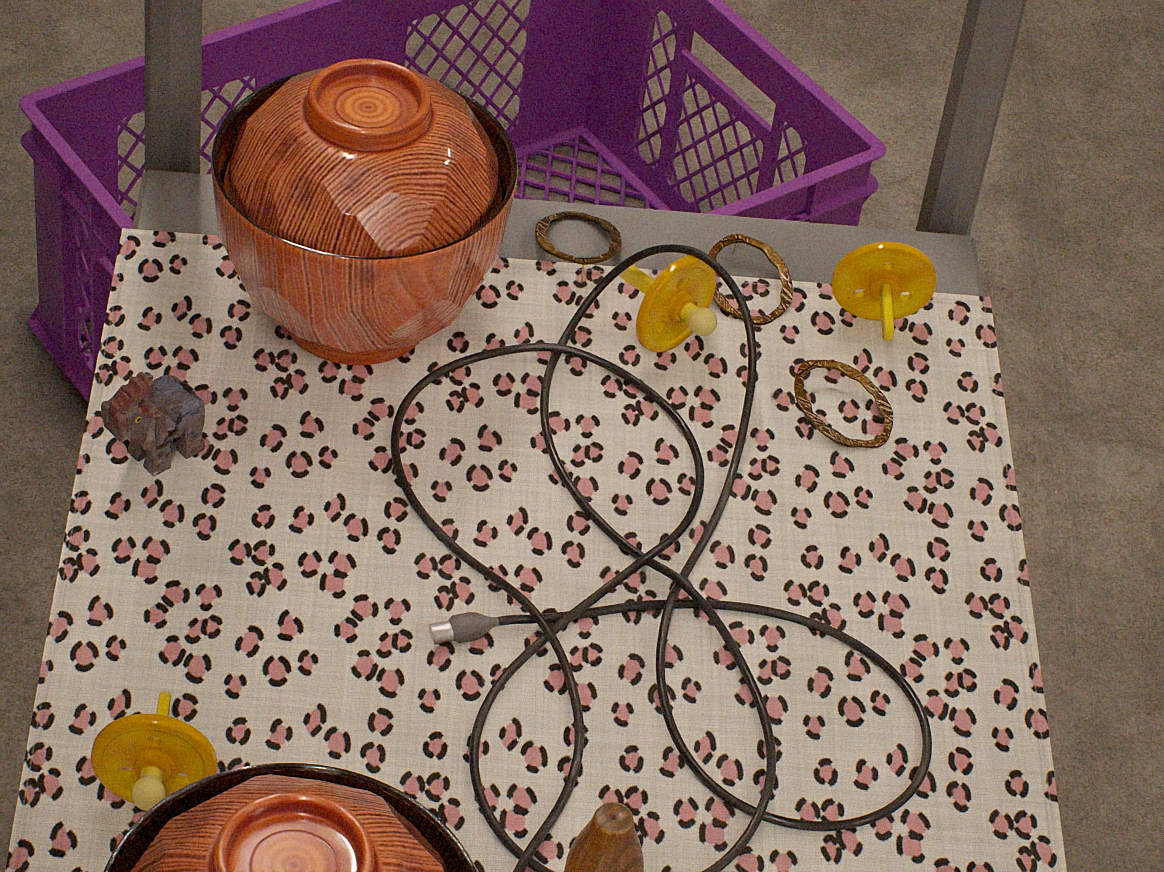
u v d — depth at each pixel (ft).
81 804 3.609
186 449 4.044
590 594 3.955
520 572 3.971
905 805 3.745
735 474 4.132
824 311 4.422
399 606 3.904
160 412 3.952
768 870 3.648
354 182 3.958
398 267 3.965
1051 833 3.735
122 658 3.787
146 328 4.242
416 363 4.248
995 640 3.970
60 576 3.878
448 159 4.010
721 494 4.102
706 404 4.248
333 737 3.730
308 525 3.993
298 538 3.974
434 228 3.996
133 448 4.040
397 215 3.969
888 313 4.300
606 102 8.976
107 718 3.712
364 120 4.013
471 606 3.917
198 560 3.926
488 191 4.069
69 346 8.029
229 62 8.036
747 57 8.254
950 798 3.761
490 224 4.029
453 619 3.853
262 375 4.197
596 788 3.715
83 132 7.869
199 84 4.469
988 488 4.182
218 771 3.670
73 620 3.825
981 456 4.229
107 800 3.618
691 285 4.274
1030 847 3.715
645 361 4.301
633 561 4.008
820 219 7.957
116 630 3.821
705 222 4.550
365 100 4.045
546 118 9.014
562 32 8.801
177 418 3.985
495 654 3.860
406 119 4.024
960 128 4.484
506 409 4.198
